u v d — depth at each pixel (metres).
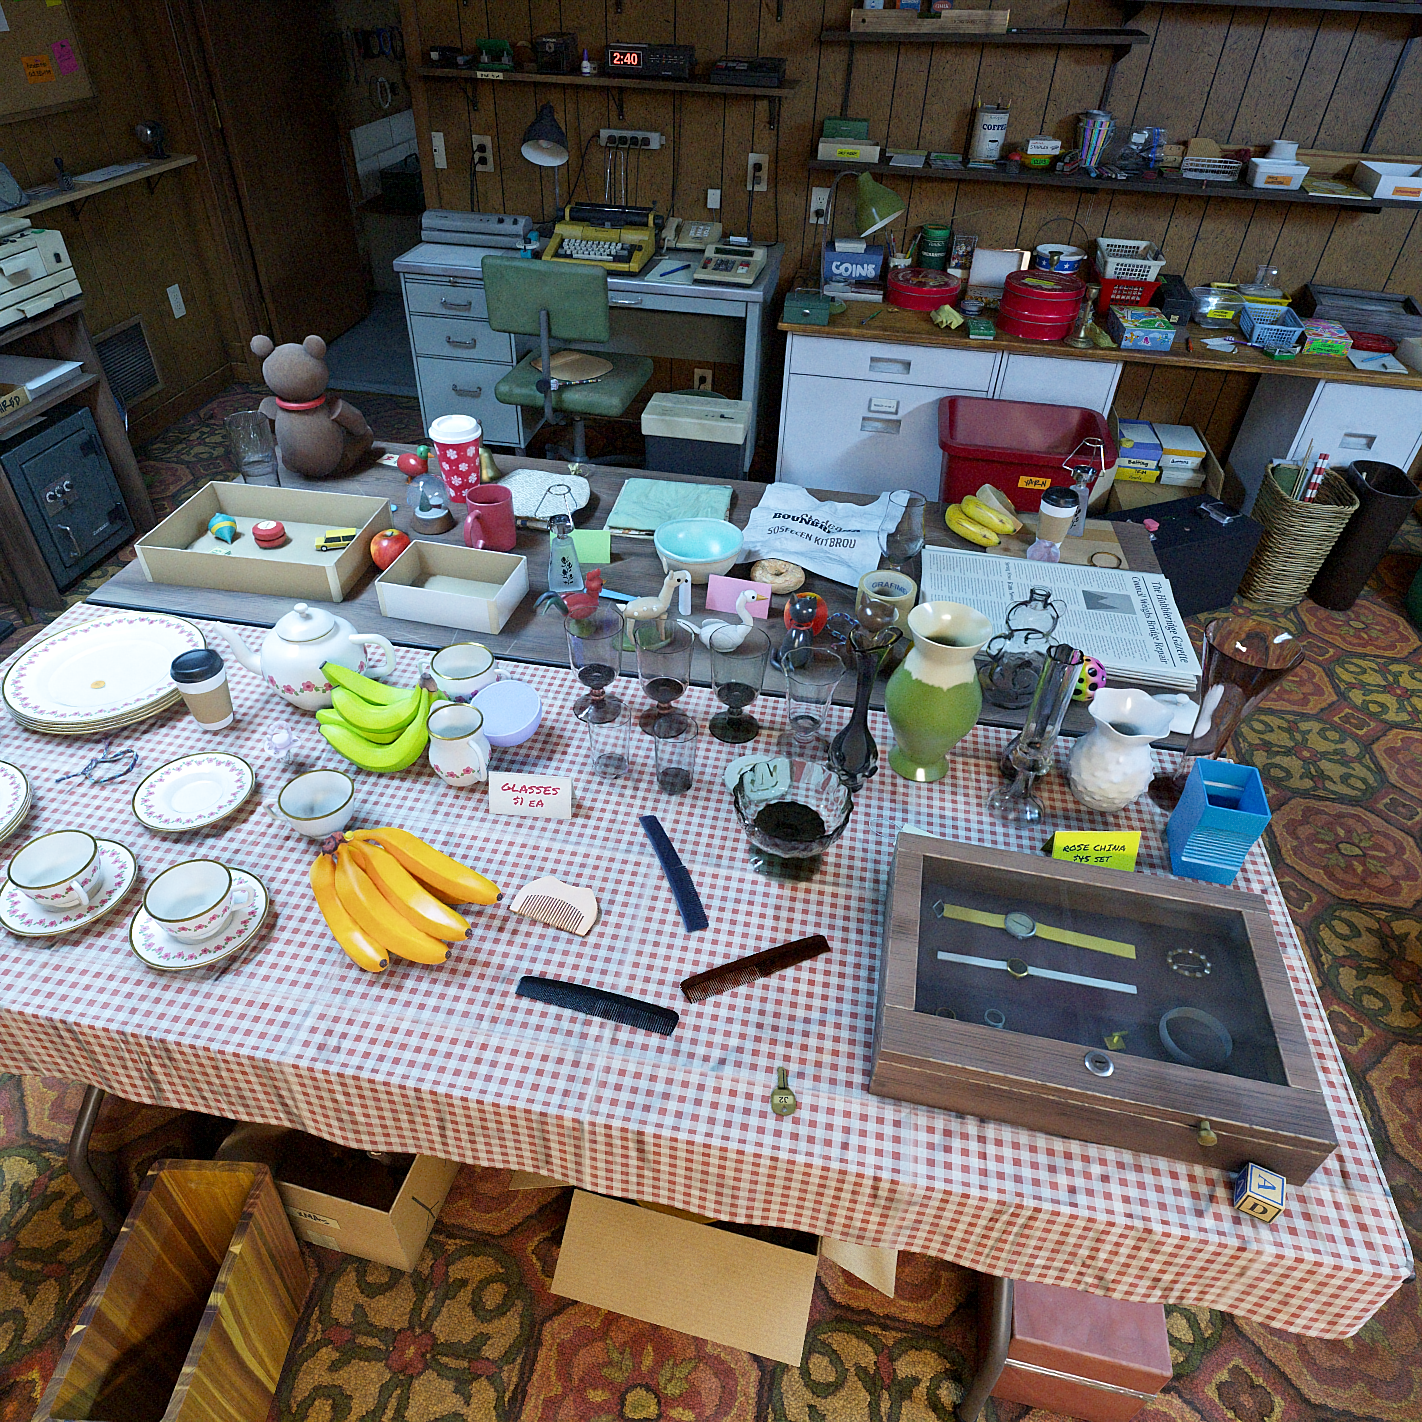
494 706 1.324
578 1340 1.438
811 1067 0.980
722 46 3.182
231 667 1.463
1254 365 2.900
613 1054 0.985
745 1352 1.433
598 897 1.142
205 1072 1.009
